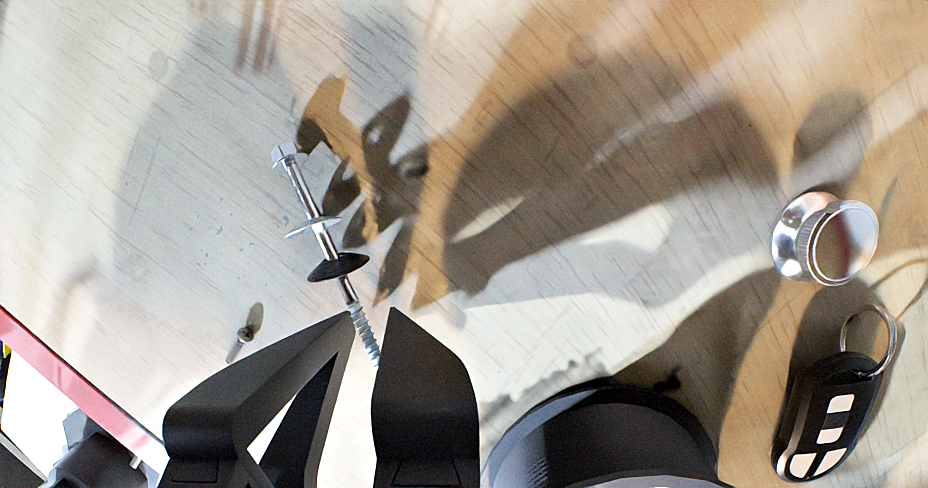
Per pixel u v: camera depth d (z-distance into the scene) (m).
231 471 0.076
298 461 0.111
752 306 0.098
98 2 0.074
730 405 0.121
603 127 0.081
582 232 0.102
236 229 0.124
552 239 0.106
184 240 0.129
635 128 0.079
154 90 0.093
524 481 0.132
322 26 0.077
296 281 0.134
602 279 0.110
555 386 0.138
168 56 0.085
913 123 0.052
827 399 0.094
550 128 0.086
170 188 0.116
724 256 0.093
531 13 0.067
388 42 0.078
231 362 0.159
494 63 0.077
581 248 0.105
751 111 0.066
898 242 0.069
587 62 0.072
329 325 0.115
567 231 0.103
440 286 0.125
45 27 0.078
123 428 0.206
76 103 0.096
